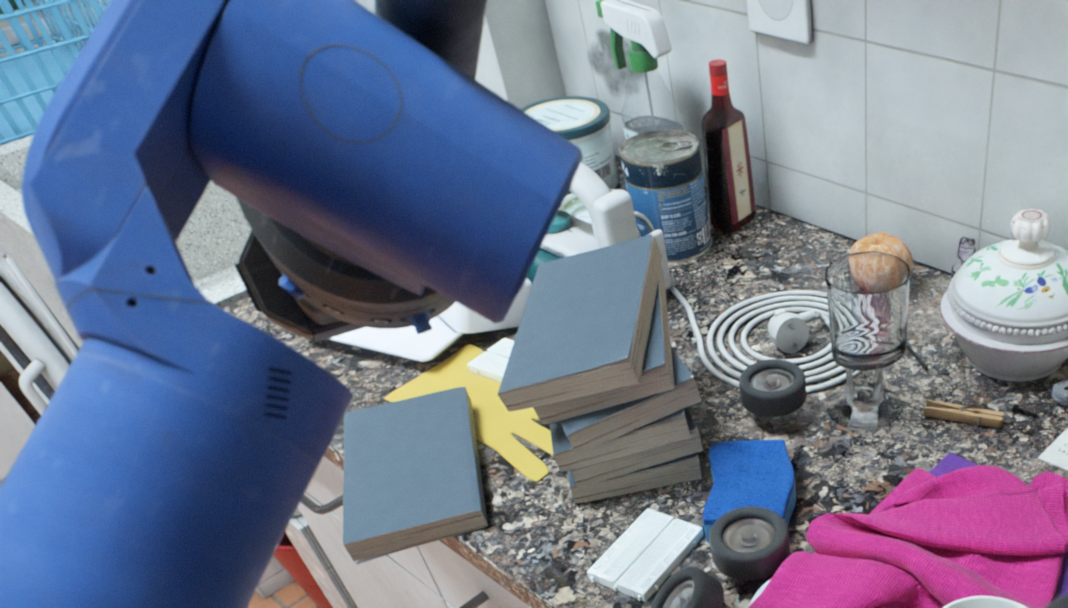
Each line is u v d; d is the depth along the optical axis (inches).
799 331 36.57
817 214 43.46
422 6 10.96
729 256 42.48
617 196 35.84
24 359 76.40
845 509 30.64
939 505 29.20
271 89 10.27
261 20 10.11
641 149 40.29
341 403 11.26
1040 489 29.76
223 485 10.09
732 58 41.31
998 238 37.85
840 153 40.52
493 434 34.04
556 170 11.55
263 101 10.31
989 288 32.78
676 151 39.96
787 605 26.10
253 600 77.99
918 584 26.53
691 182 40.25
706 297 40.12
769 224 44.42
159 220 9.69
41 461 9.54
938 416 33.52
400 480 31.28
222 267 65.84
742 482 30.12
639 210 40.87
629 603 28.22
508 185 11.26
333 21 10.49
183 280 9.78
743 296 40.05
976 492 29.91
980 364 34.80
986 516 28.71
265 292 17.32
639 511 31.01
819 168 41.77
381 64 10.66
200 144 10.71
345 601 54.01
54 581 9.25
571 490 30.84
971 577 25.80
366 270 13.55
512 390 28.10
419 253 11.53
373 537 29.63
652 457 30.88
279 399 10.37
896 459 32.25
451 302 16.15
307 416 10.73
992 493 29.50
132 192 9.59
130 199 9.58
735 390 35.42
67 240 9.42
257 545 10.68
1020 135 34.63
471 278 11.74
